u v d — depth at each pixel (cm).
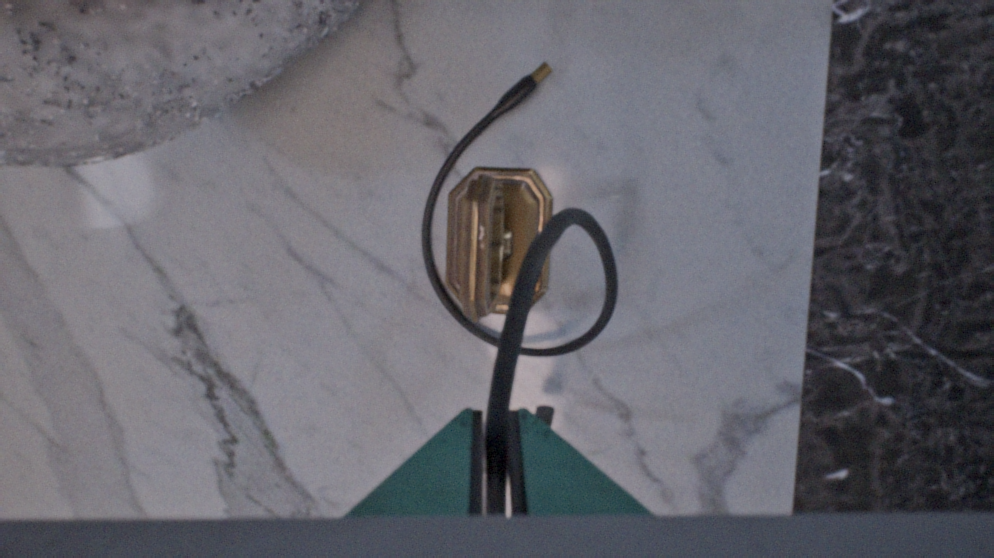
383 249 27.8
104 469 32.2
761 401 25.7
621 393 26.7
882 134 23.7
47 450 32.7
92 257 30.7
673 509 27.0
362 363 28.7
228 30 20.8
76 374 31.7
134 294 30.5
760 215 24.8
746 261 25.1
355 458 29.4
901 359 24.6
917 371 24.5
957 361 24.2
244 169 28.6
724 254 25.2
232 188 28.8
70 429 32.2
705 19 24.2
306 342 29.1
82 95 18.5
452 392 28.1
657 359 26.2
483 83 26.1
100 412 31.8
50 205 30.7
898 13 23.1
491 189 21.5
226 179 28.8
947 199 23.6
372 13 26.6
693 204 25.2
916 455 25.0
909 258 24.1
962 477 24.7
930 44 23.0
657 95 24.9
